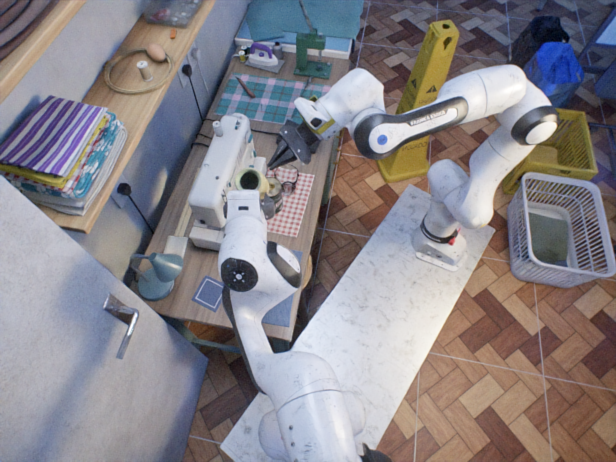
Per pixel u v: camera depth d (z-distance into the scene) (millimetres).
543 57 2467
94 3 962
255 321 765
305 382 574
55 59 873
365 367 1280
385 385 1252
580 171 2057
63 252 742
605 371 1836
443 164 1220
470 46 3048
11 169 751
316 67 1772
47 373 741
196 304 1243
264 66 1794
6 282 617
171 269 1063
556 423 1728
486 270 2099
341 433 537
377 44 3070
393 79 2864
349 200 2333
